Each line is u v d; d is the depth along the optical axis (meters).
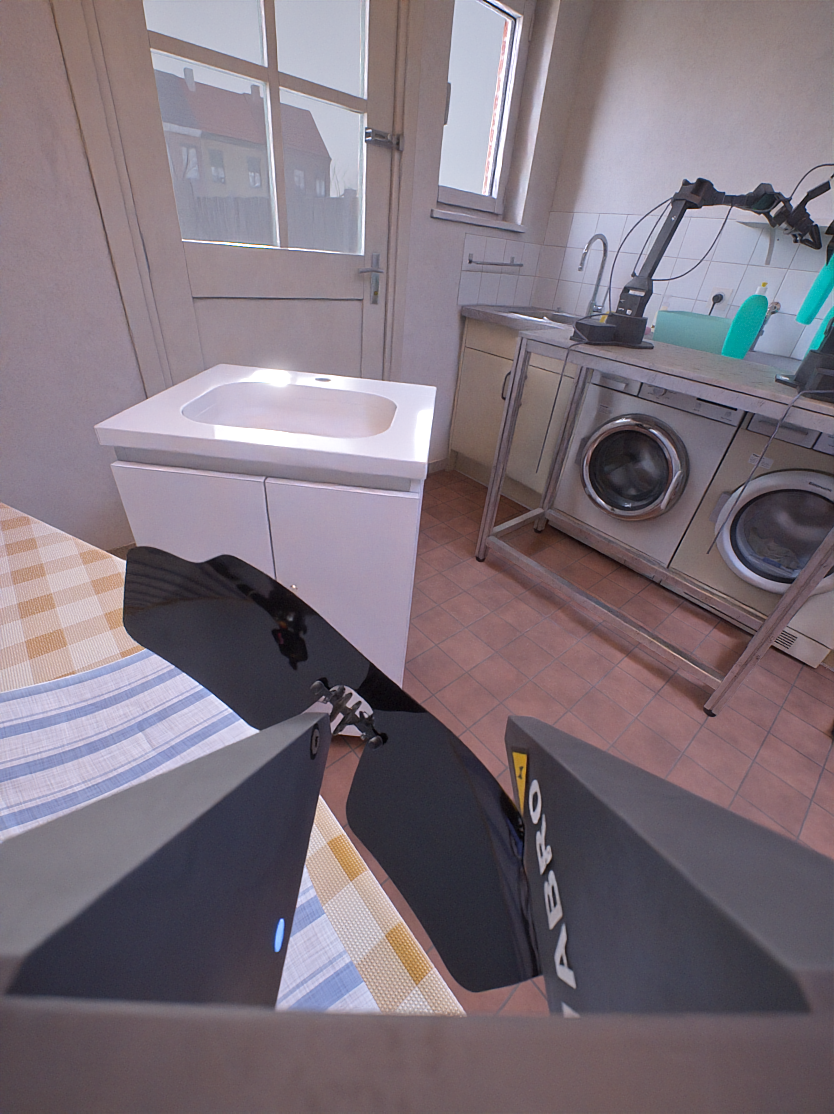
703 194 1.229
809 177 1.607
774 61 1.573
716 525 1.668
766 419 1.474
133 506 0.775
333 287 1.791
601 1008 0.056
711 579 1.777
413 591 1.779
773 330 1.823
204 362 1.625
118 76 1.141
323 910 0.204
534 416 2.163
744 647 1.685
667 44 1.775
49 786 0.238
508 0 1.774
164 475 0.736
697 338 1.692
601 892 0.057
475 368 2.338
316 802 0.108
